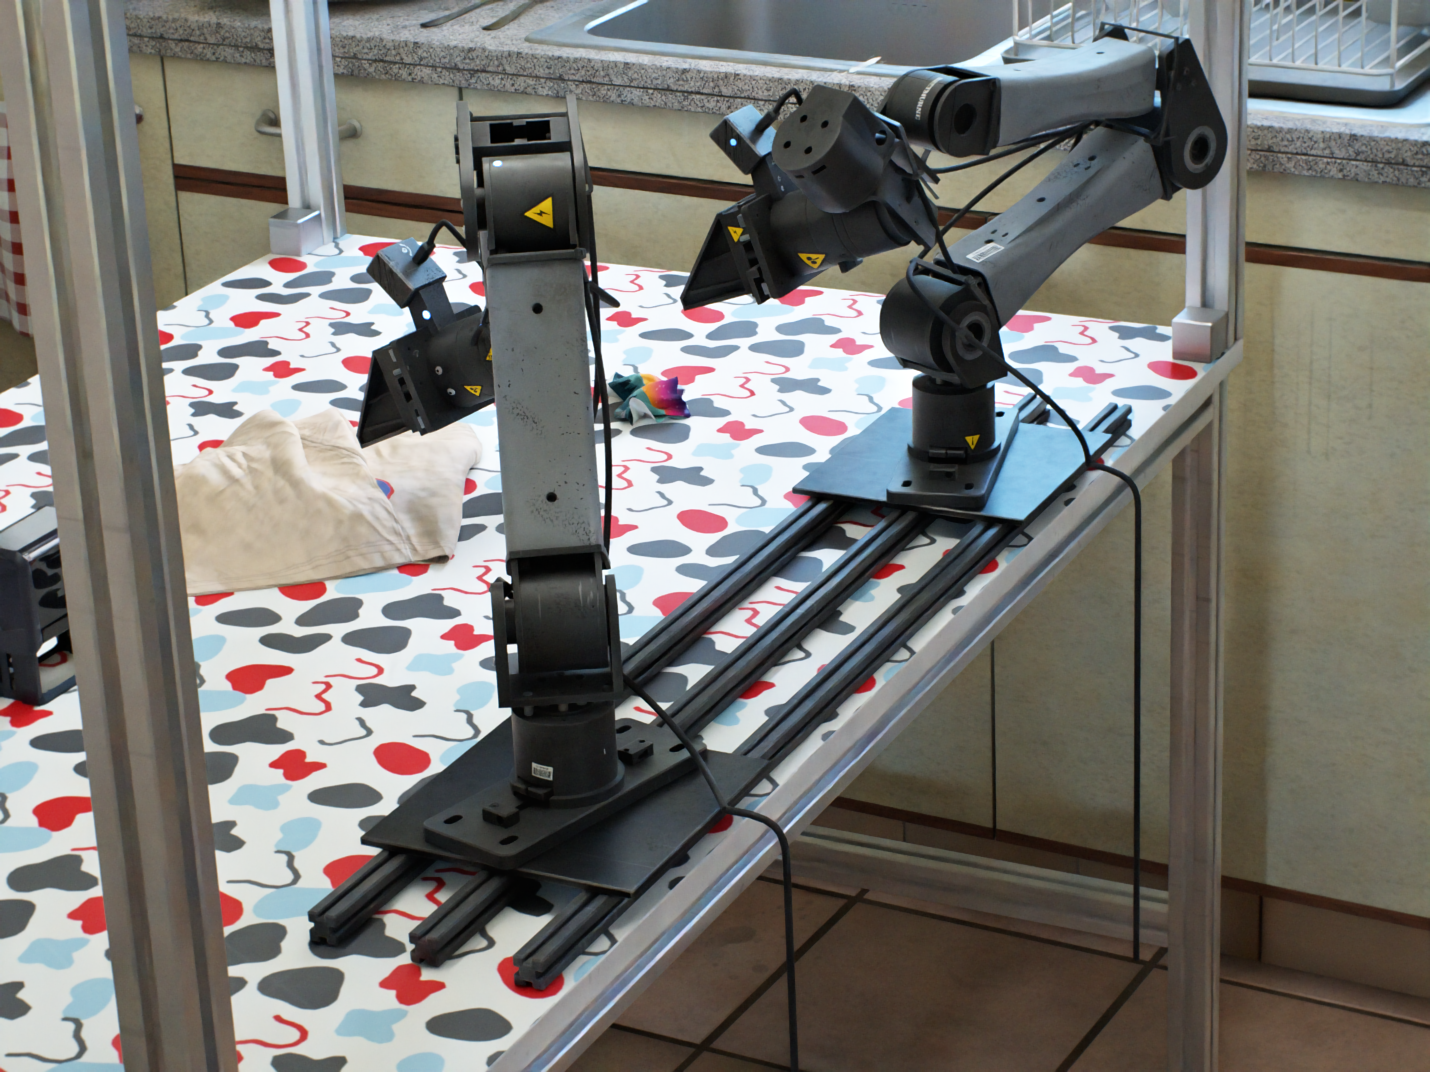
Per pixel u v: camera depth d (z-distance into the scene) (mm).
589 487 2123
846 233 2525
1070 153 2695
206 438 2858
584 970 2004
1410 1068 3316
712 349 3011
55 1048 1949
